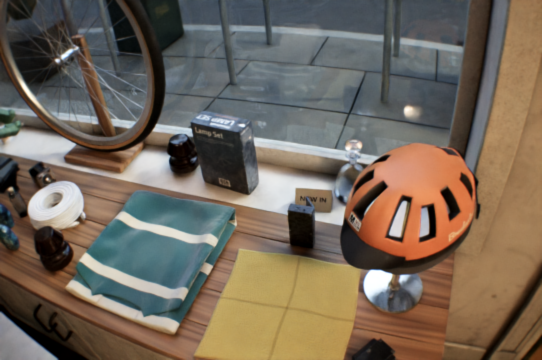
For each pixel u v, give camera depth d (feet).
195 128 3.408
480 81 2.635
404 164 2.089
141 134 3.775
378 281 2.791
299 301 2.770
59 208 3.437
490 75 2.226
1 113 2.452
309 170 3.806
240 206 3.535
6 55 3.787
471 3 2.328
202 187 3.769
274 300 2.795
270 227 3.325
